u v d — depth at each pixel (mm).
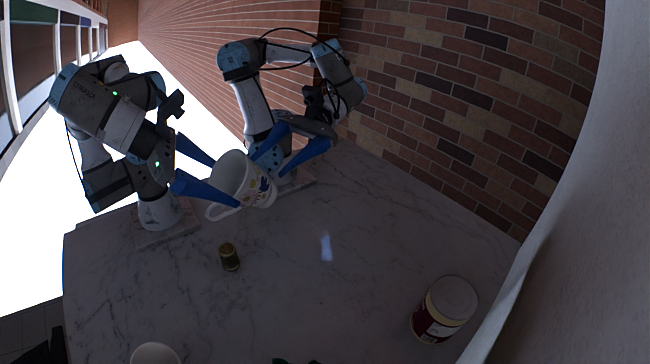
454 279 429
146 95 327
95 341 284
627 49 231
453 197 1347
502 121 1027
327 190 828
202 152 380
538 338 243
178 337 370
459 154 1253
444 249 649
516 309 469
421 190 881
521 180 1022
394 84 1430
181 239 579
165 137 287
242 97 560
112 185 428
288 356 386
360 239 661
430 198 846
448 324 367
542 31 733
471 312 366
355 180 893
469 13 962
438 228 720
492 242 678
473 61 1043
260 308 464
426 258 619
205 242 586
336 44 501
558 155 848
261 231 647
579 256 278
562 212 562
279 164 626
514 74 912
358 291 526
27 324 552
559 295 273
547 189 922
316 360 386
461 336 429
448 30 1078
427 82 1270
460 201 1318
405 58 1319
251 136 591
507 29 857
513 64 899
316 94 451
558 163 855
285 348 399
